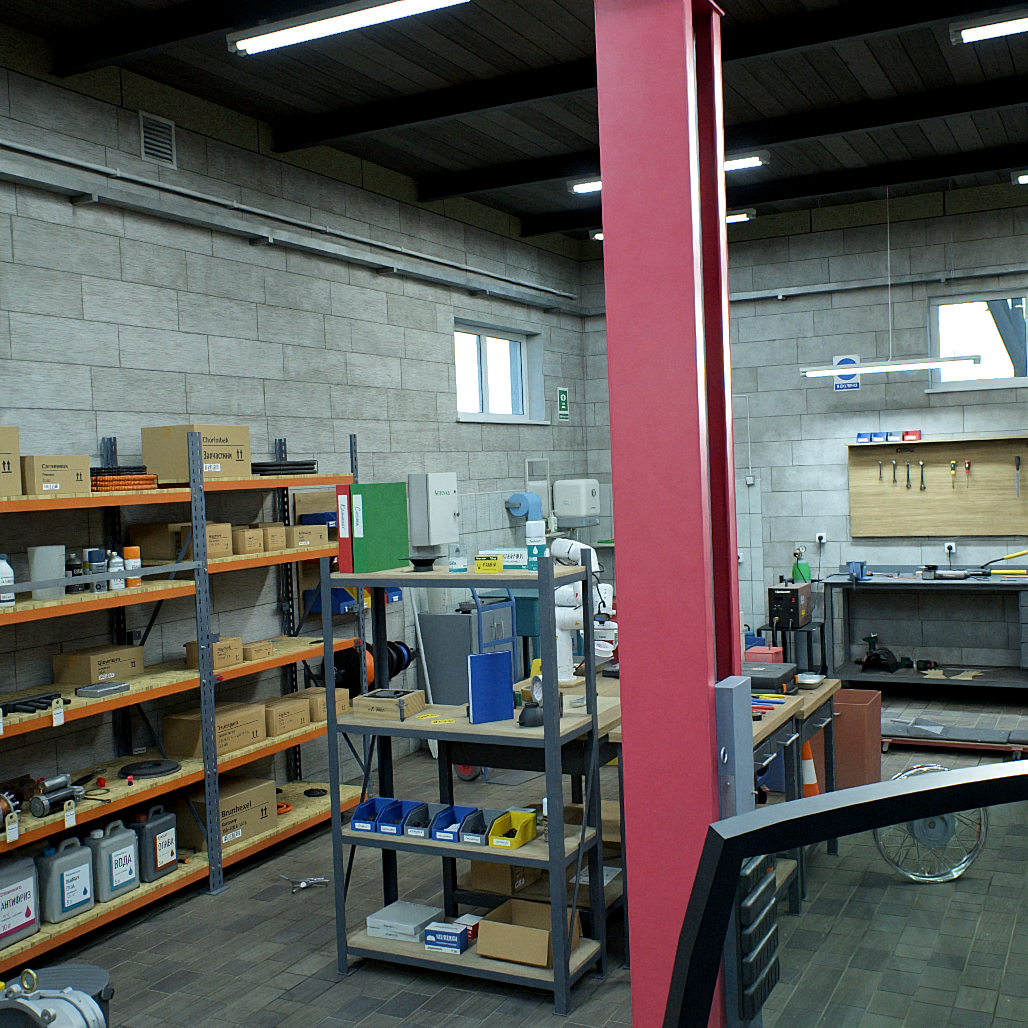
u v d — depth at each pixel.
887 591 9.156
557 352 9.740
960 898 4.792
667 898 2.733
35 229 5.071
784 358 9.425
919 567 8.521
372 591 4.543
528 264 9.295
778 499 9.502
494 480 8.717
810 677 5.365
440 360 8.061
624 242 2.702
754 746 4.174
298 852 5.714
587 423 10.212
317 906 4.989
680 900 2.719
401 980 4.227
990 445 8.741
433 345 7.983
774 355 9.460
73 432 5.232
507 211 8.908
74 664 5.008
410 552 7.672
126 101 5.553
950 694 8.816
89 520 5.302
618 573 2.748
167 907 5.051
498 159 7.411
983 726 7.752
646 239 2.678
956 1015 3.805
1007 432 8.719
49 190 5.109
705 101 2.862
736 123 6.832
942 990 3.984
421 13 5.007
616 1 2.683
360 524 4.214
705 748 2.674
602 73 2.706
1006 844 5.425
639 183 2.679
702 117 2.867
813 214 9.269
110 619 5.400
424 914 4.370
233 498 6.161
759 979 2.734
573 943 4.136
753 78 6.037
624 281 2.707
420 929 4.272
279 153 6.556
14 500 4.320
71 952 4.605
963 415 8.851
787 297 9.392
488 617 7.704
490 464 8.669
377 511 4.278
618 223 2.706
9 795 4.543
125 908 4.755
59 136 5.197
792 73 5.980
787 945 4.397
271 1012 4.017
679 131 2.632
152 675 5.157
